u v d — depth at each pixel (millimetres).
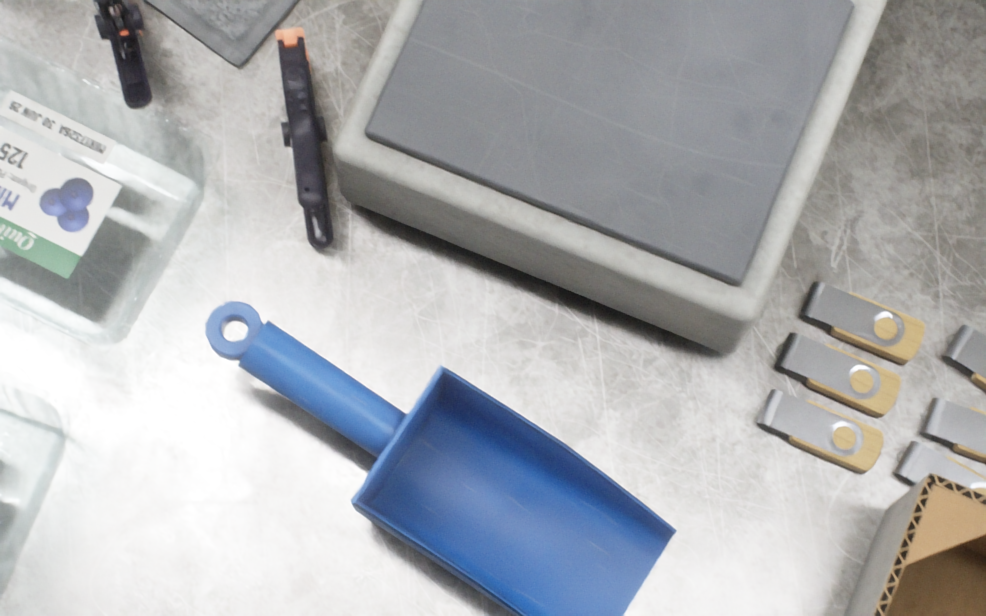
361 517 964
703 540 963
